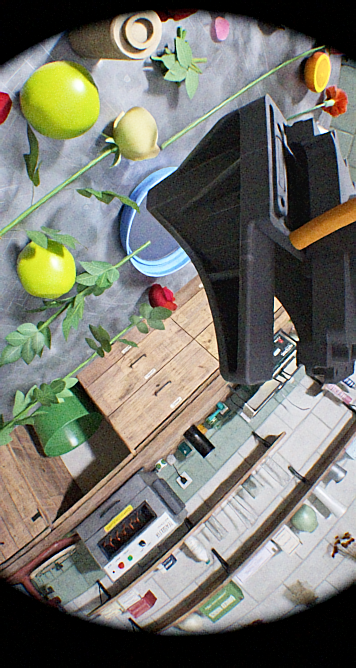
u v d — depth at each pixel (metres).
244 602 1.448
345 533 1.502
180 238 0.124
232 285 0.108
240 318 0.085
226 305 0.100
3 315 0.354
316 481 1.568
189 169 0.129
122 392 1.616
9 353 0.336
